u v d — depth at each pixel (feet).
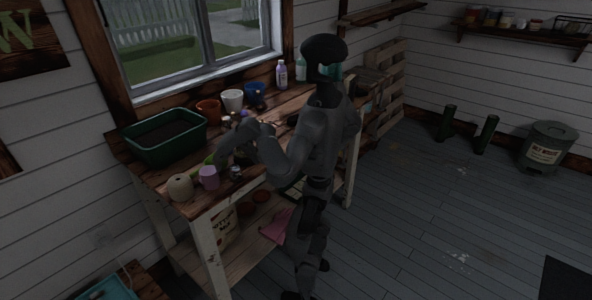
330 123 2.891
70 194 3.626
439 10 8.270
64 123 3.289
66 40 3.021
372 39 8.083
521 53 7.534
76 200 3.708
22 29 2.703
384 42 8.730
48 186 3.408
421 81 9.519
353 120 3.767
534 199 7.034
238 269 4.635
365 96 5.172
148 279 4.428
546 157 7.354
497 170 7.935
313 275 4.232
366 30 7.642
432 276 5.413
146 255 4.916
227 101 4.448
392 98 10.465
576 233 6.208
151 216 4.403
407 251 5.853
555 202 6.952
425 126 9.849
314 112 2.843
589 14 6.459
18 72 2.794
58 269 3.870
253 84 4.969
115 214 4.194
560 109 7.549
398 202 6.961
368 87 6.792
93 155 3.657
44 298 3.876
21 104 2.944
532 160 7.596
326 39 2.655
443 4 8.142
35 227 3.469
